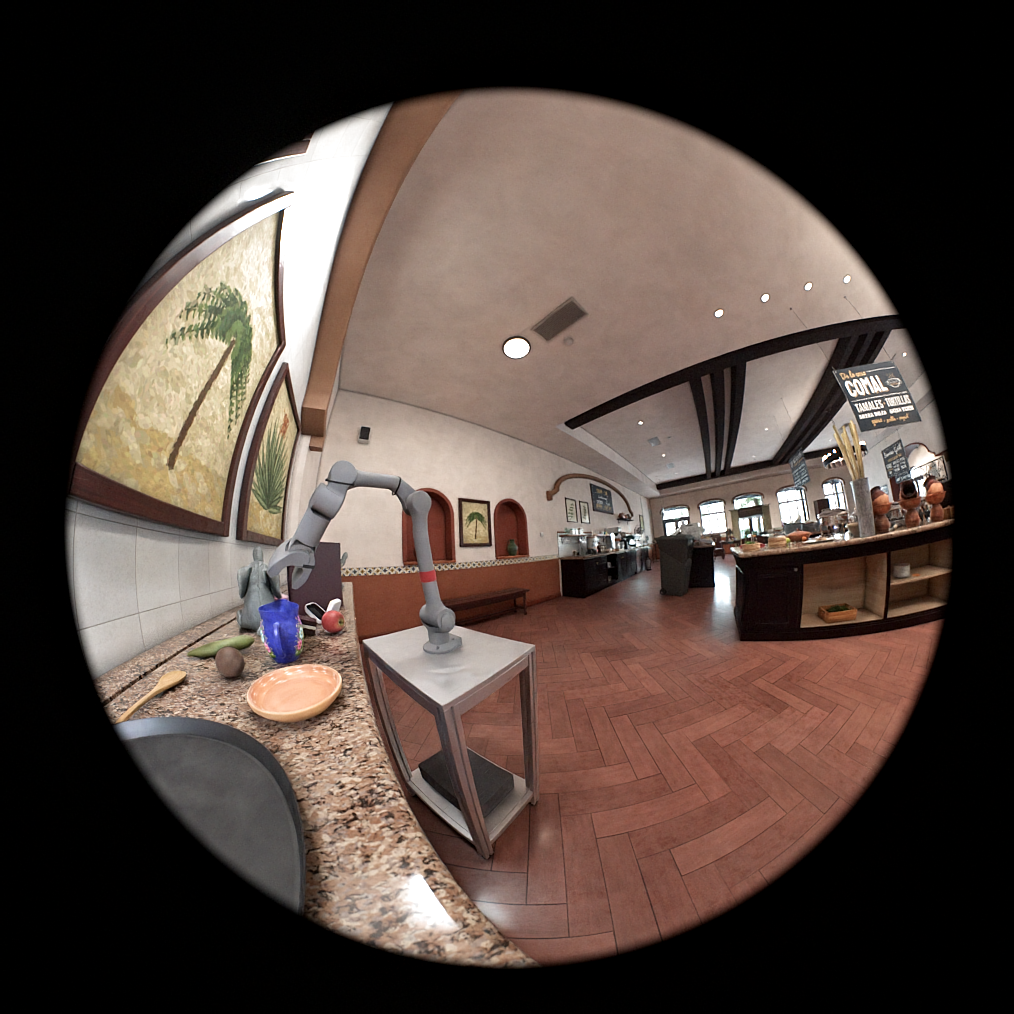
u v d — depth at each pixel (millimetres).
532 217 674
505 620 3359
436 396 2950
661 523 10886
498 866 209
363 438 2457
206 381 202
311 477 1805
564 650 2115
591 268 1098
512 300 1508
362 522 2478
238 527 570
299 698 185
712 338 1502
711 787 311
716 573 4522
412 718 1073
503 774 529
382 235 644
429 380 2580
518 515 4473
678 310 1312
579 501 5843
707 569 3522
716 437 4429
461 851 263
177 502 197
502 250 975
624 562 5993
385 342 1788
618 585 5317
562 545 5085
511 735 967
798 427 2776
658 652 1678
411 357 2109
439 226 694
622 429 4872
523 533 4377
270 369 542
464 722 1085
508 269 1165
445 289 1311
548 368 2526
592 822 362
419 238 762
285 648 275
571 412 3592
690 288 1005
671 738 690
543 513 4790
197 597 274
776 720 413
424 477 3121
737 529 7572
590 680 1481
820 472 4056
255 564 426
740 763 336
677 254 717
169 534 176
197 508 288
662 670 1372
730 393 2797
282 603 348
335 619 483
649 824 277
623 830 289
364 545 2463
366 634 2291
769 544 1365
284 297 381
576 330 1869
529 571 4294
